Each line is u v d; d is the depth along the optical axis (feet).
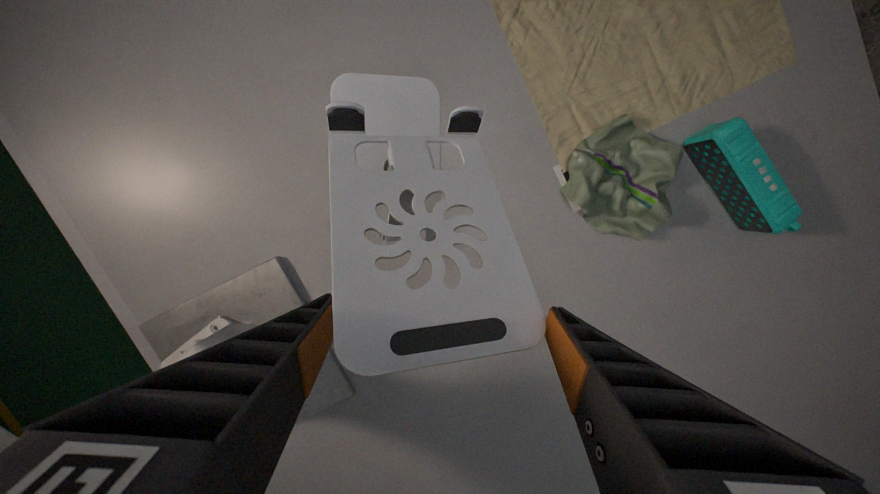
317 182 1.773
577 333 0.374
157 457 0.194
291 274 1.851
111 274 1.865
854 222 1.766
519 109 1.704
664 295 1.839
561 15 1.632
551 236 1.799
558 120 1.707
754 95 1.679
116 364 4.478
